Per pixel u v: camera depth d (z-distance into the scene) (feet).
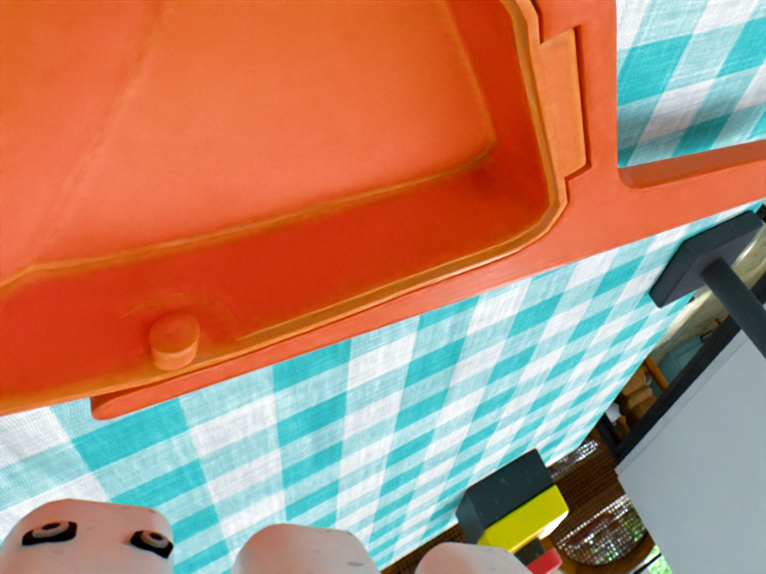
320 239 0.519
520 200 0.589
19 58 0.280
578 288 1.056
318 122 0.467
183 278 0.462
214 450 0.758
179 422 0.671
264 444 0.822
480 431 1.356
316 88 0.444
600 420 6.832
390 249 0.530
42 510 0.186
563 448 2.065
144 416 0.628
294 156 0.478
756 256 14.709
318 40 0.416
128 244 0.450
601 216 0.624
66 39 0.297
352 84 0.459
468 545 0.248
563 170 0.523
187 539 0.904
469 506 1.690
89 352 0.402
